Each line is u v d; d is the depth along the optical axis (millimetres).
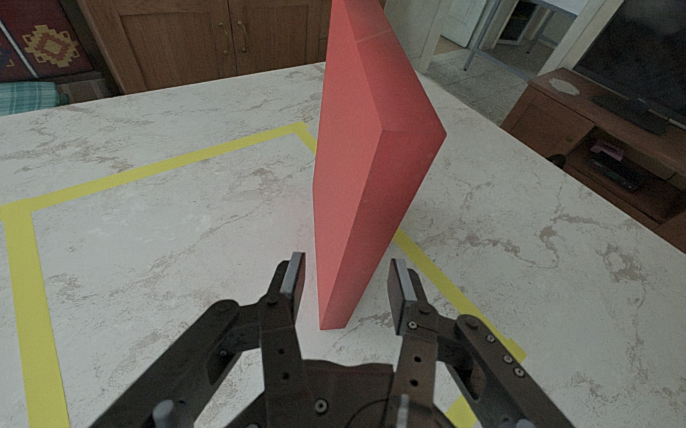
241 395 333
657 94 1359
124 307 370
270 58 1306
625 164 1641
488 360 101
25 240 401
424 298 137
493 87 2754
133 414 77
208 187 512
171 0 947
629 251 591
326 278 331
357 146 189
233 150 581
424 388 84
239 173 545
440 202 588
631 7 1314
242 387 338
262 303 119
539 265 528
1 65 996
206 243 444
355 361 376
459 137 751
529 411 86
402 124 145
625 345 456
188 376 90
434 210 571
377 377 93
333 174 290
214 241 449
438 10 2128
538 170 717
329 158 321
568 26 3613
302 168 582
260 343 100
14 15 949
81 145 523
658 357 453
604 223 633
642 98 1403
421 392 83
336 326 387
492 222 577
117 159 517
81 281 381
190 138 582
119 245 419
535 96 1570
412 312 120
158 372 88
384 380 92
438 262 495
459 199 603
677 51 1262
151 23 962
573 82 1637
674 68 1287
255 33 1190
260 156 583
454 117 810
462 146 727
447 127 771
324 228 356
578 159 1589
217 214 480
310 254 463
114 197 468
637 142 1323
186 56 1093
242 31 1147
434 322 116
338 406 84
